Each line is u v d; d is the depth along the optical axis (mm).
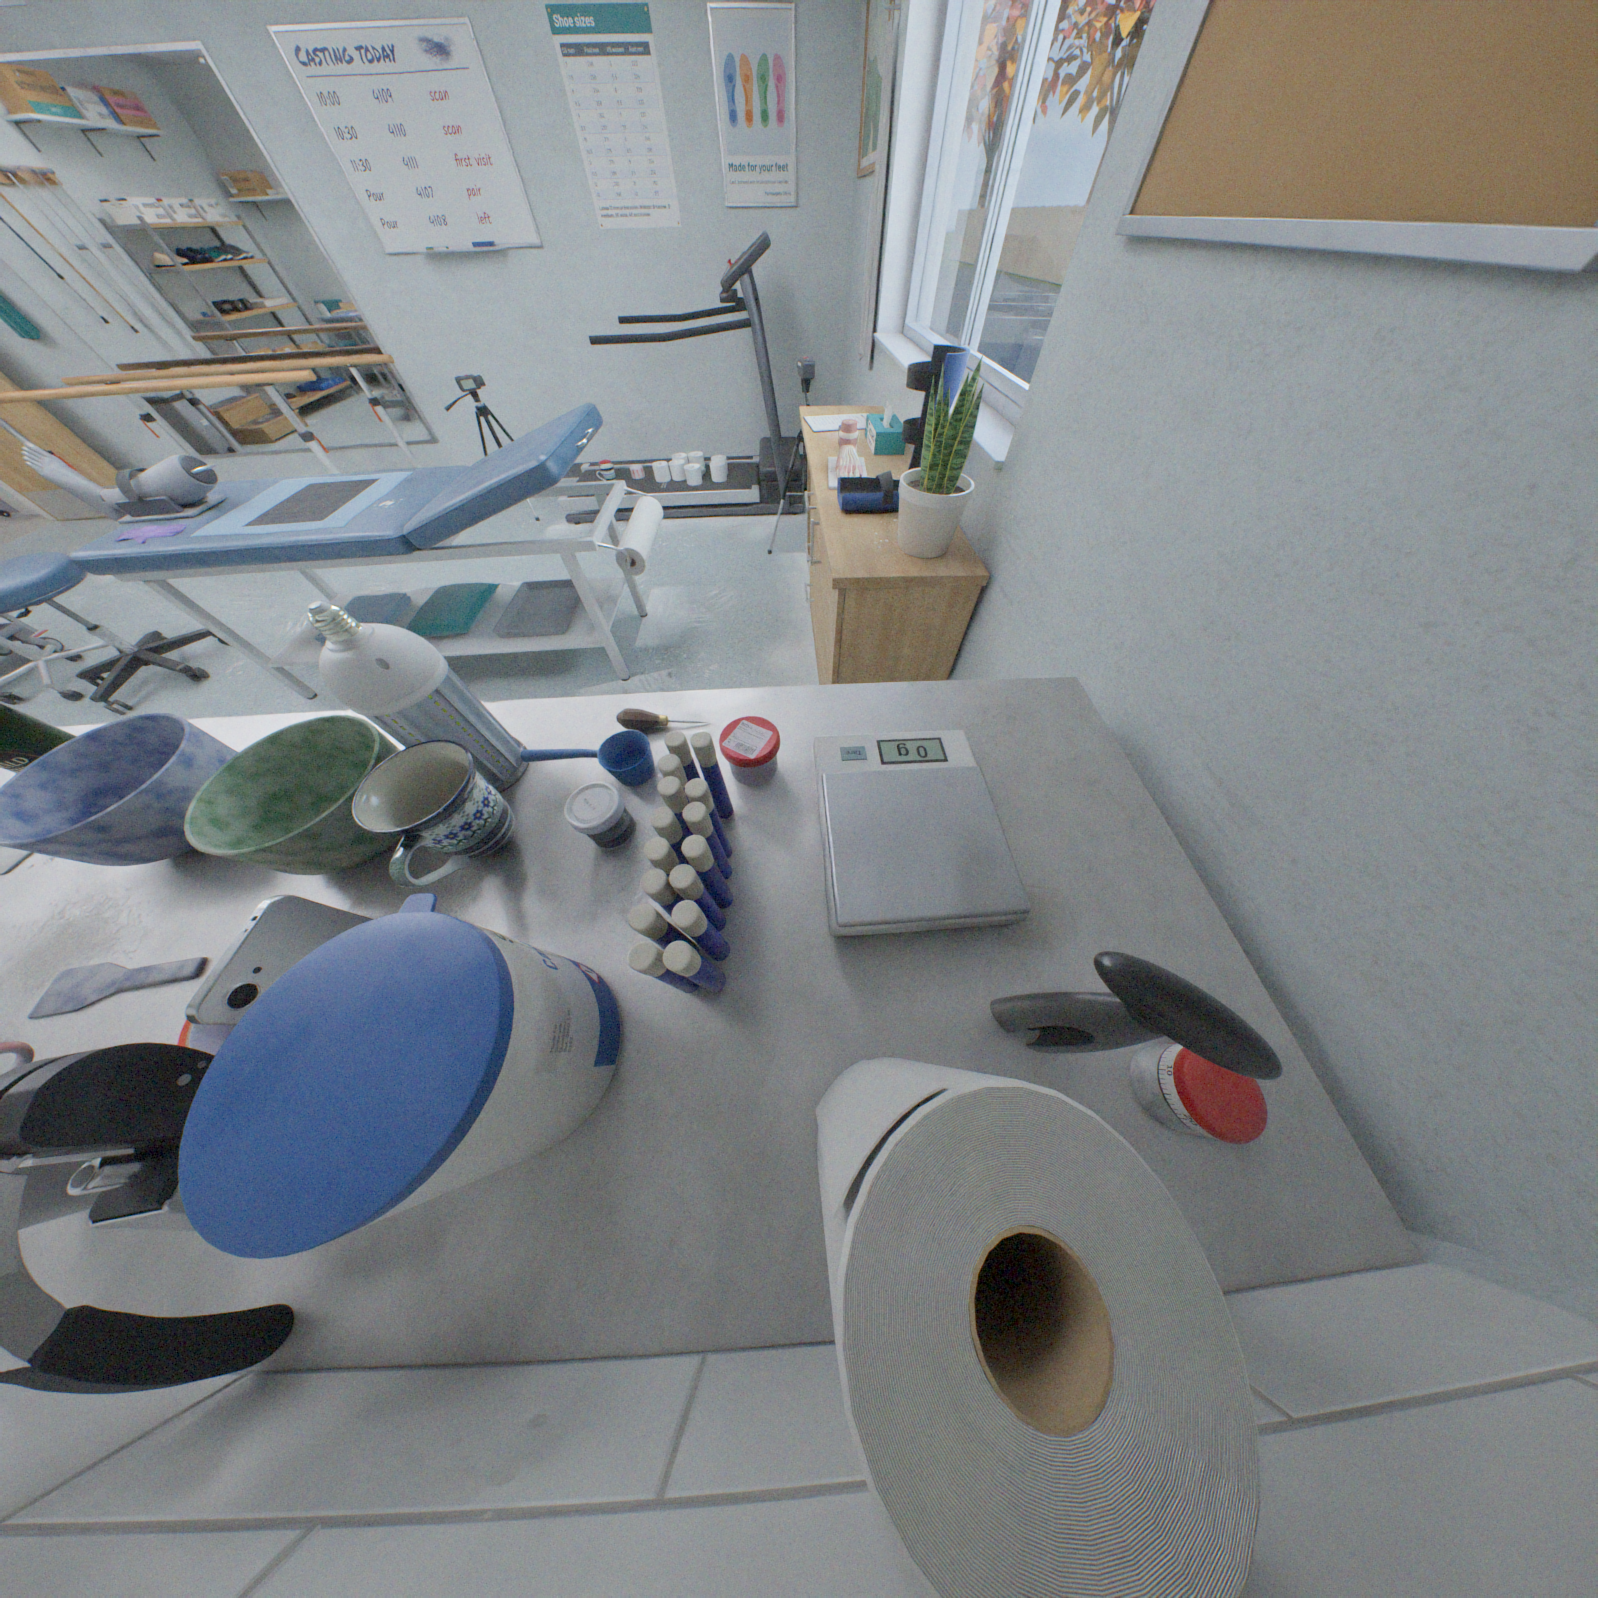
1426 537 303
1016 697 569
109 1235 265
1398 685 325
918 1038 341
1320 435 363
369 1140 174
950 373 899
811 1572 133
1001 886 369
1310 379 366
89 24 1642
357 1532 149
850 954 380
